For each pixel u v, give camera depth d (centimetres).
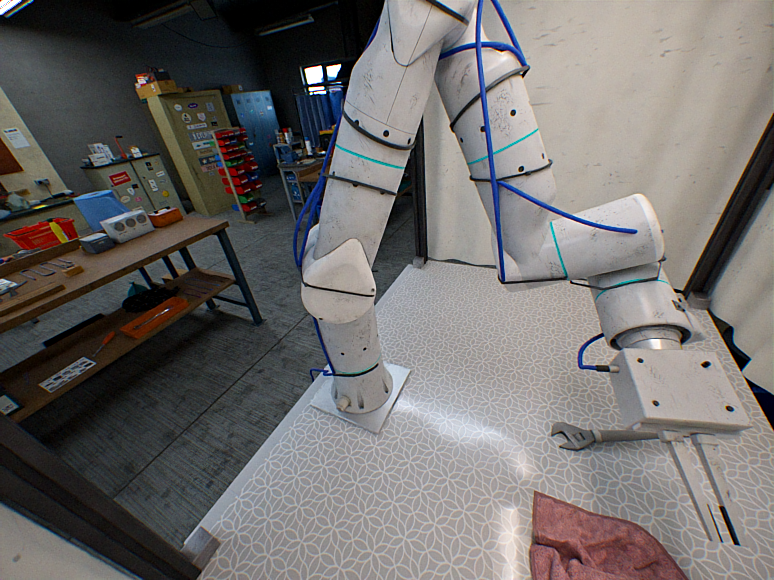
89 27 495.6
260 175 773.4
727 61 68.6
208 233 202.9
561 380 73.9
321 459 64.4
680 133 78.7
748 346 73.5
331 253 45.1
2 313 133.9
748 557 45.0
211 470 157.2
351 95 37.9
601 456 58.7
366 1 611.8
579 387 71.7
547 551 46.3
